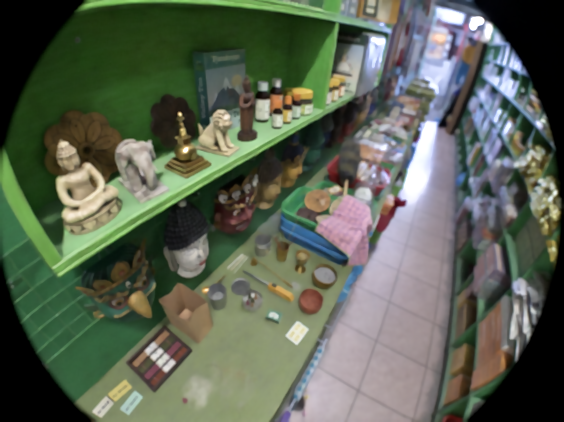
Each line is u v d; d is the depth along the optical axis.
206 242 0.769
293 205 1.203
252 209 0.923
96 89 0.410
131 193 0.439
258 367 0.746
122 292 0.528
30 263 0.409
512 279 1.042
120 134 0.486
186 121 0.589
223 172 0.554
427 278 1.915
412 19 2.074
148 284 0.609
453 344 1.375
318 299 0.925
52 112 0.360
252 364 0.752
